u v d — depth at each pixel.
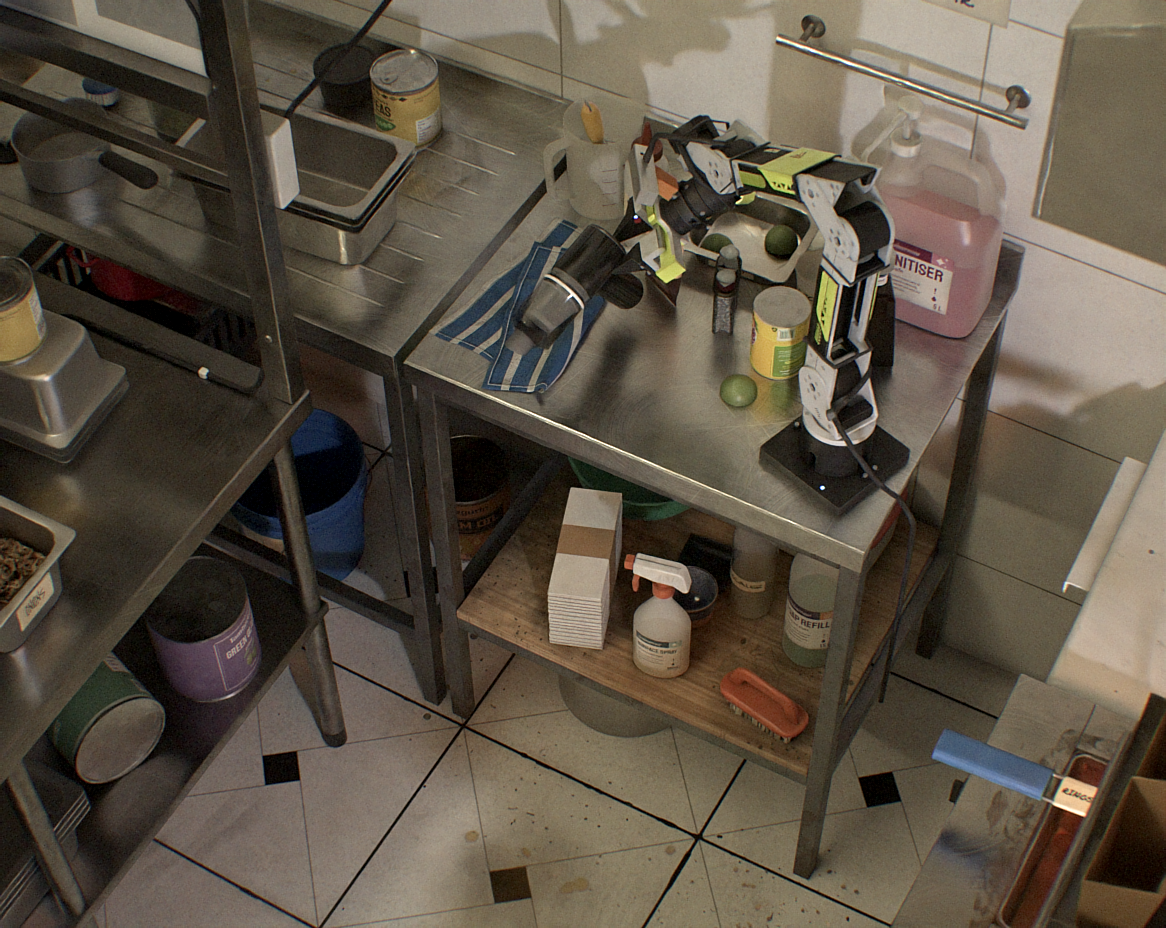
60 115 2.511
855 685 3.031
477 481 3.658
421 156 2.987
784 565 3.183
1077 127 1.272
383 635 3.499
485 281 2.810
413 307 2.780
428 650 3.277
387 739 3.358
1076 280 2.732
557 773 3.309
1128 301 2.707
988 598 3.313
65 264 3.675
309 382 3.893
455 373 2.697
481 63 3.051
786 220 2.858
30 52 2.419
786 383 2.674
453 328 2.750
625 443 2.611
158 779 2.863
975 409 2.951
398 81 2.926
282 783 3.304
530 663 3.455
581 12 2.868
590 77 2.952
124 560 2.525
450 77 3.089
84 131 2.508
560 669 3.102
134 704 2.790
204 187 2.835
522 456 3.730
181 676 2.909
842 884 3.160
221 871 3.194
